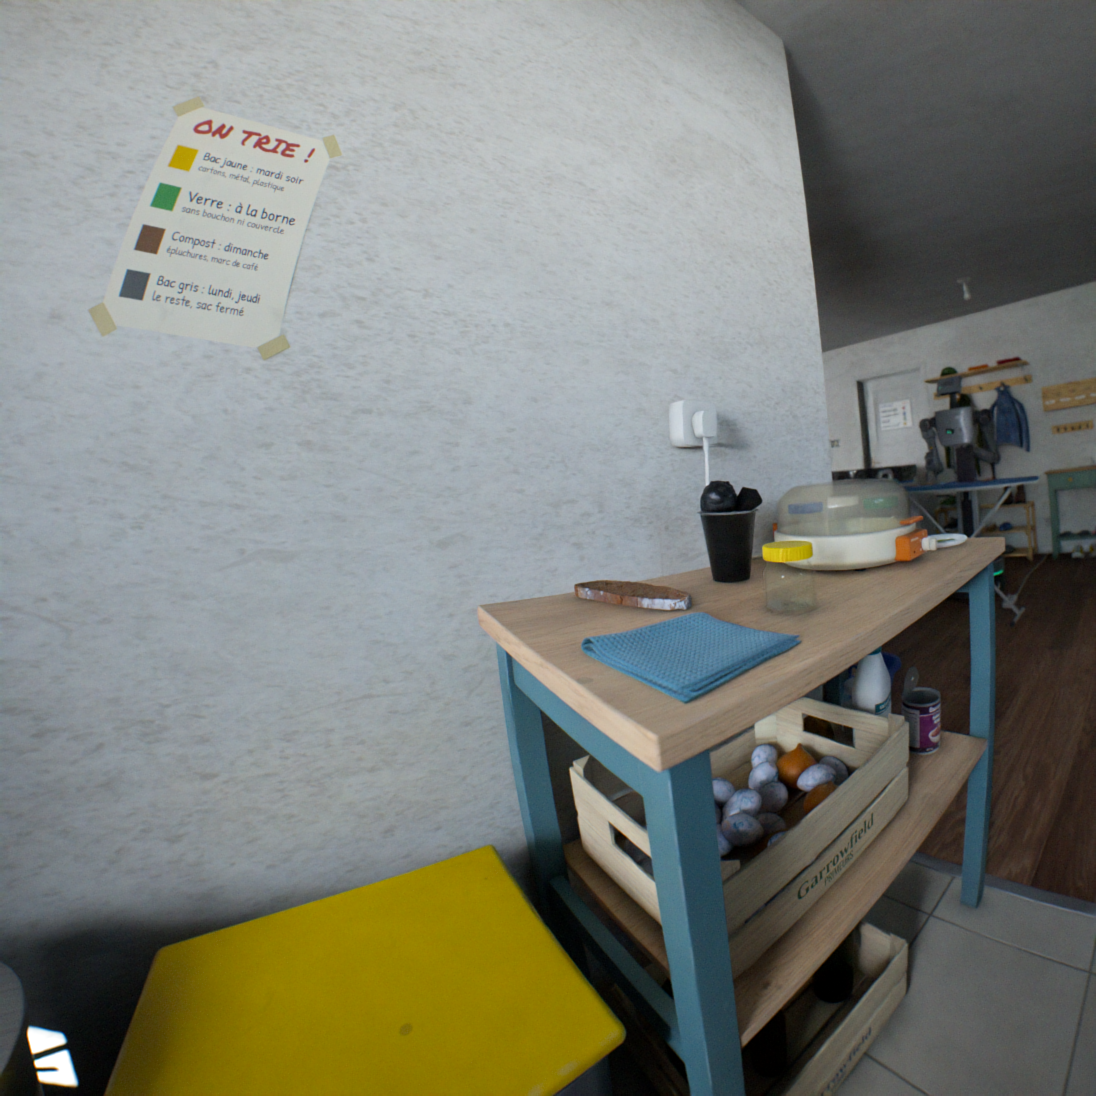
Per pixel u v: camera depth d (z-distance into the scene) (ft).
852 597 1.787
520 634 1.388
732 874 1.052
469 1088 0.404
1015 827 2.690
